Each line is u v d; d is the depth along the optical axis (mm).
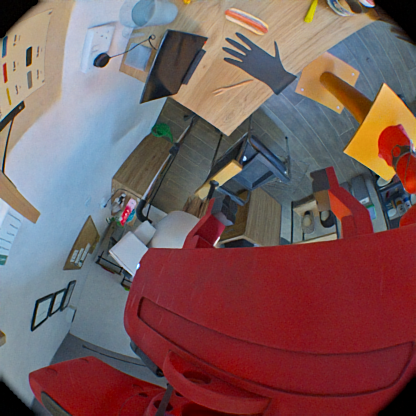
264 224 1897
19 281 331
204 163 2020
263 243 1785
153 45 348
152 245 604
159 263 105
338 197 58
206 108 542
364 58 412
